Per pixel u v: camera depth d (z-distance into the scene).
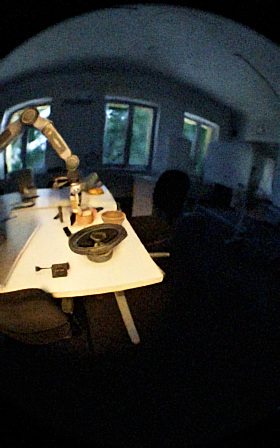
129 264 0.513
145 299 1.178
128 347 0.759
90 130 2.817
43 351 0.545
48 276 0.388
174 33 0.674
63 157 0.442
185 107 3.173
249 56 0.656
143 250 0.602
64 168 2.995
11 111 1.664
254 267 1.663
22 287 0.313
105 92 2.363
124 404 0.360
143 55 1.455
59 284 0.372
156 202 1.555
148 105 3.145
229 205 4.828
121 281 0.433
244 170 1.781
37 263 0.426
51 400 0.223
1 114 1.387
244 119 3.354
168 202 1.416
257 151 4.959
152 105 3.147
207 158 2.479
